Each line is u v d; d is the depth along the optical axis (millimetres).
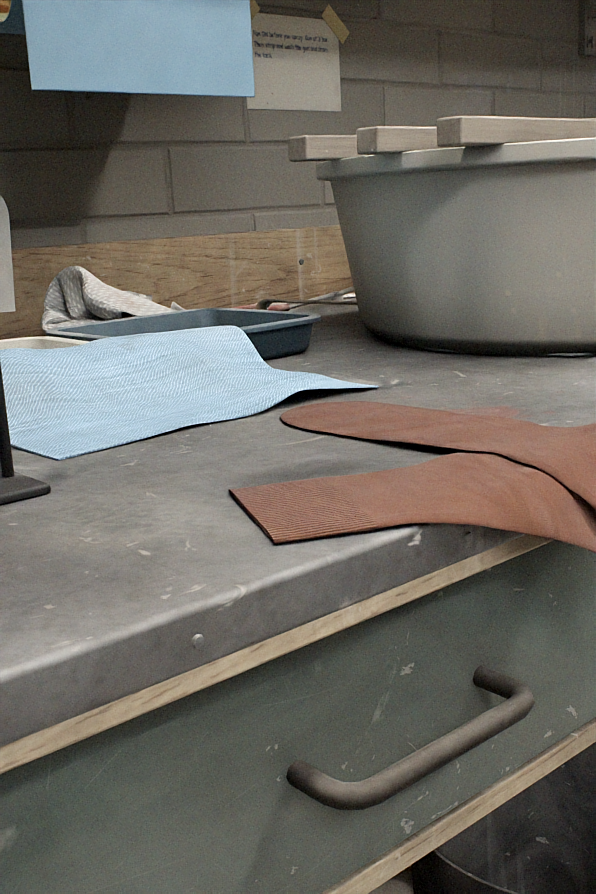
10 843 302
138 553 355
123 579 331
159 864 342
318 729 384
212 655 314
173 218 1096
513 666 465
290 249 1186
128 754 327
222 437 528
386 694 408
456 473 425
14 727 271
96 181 1029
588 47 1521
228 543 361
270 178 1175
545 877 1122
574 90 1534
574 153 647
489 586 443
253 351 724
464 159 676
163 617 300
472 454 442
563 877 1117
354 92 1241
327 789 361
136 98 1044
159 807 339
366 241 791
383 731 410
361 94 1249
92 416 582
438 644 425
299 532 360
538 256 692
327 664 382
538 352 729
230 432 538
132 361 649
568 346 715
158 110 1063
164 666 302
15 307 971
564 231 679
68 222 1015
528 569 461
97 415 585
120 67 829
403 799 426
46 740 280
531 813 1108
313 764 386
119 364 643
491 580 443
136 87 841
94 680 286
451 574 389
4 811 299
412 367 715
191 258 1096
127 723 324
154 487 439
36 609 309
